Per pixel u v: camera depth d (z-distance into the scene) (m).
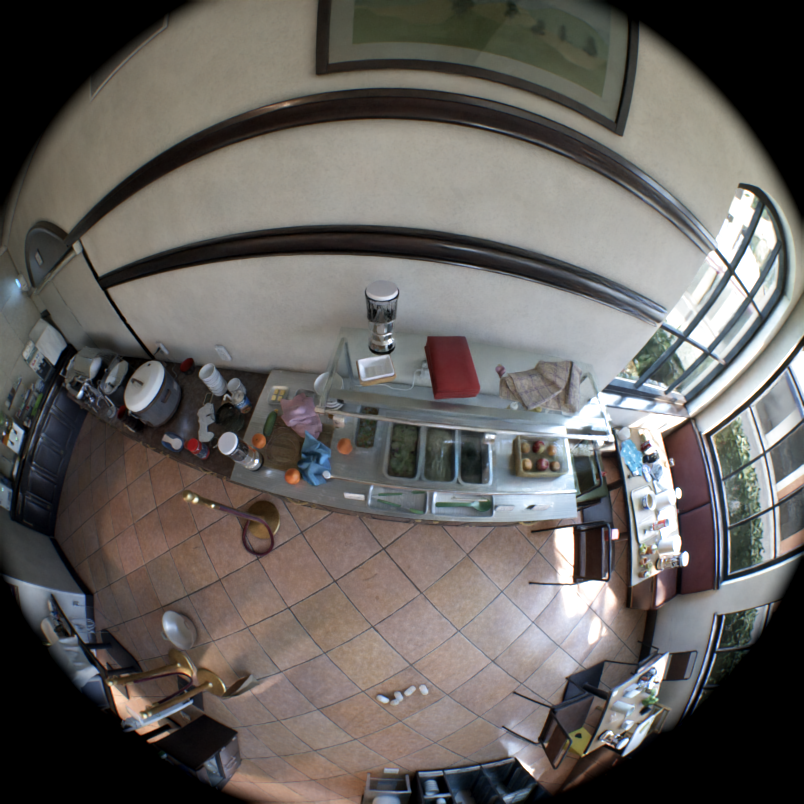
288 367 1.400
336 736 0.571
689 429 1.303
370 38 0.189
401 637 1.237
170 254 0.737
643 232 0.482
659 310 0.688
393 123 0.426
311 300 0.984
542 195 0.527
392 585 1.477
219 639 0.989
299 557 1.540
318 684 0.924
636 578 0.817
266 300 0.993
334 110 0.369
